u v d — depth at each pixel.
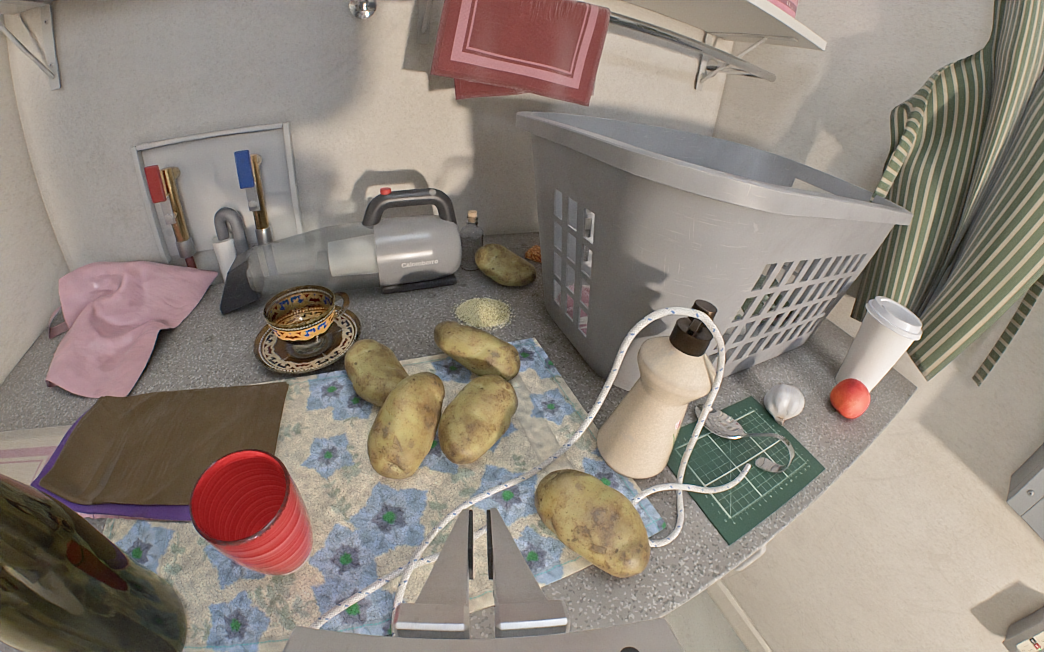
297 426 0.328
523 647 0.088
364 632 0.193
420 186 0.668
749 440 0.376
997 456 0.346
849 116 0.539
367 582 0.223
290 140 0.512
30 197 0.312
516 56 0.441
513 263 0.590
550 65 0.451
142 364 0.340
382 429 0.283
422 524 0.271
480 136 0.660
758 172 0.667
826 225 0.311
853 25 0.469
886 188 0.460
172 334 0.405
